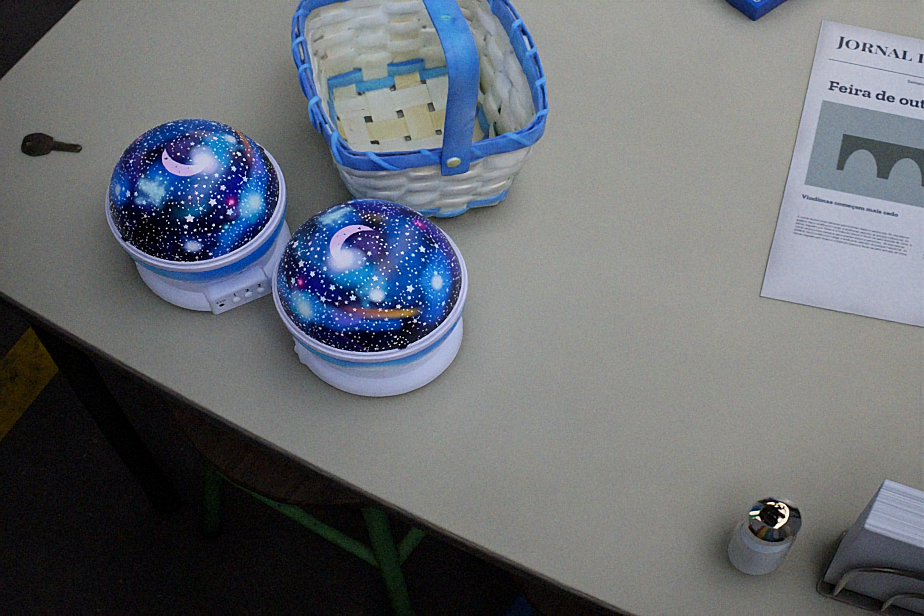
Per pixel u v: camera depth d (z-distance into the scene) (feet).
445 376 3.211
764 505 2.761
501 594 5.201
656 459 3.108
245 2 3.899
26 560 5.095
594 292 3.380
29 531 5.180
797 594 2.909
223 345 3.219
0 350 5.703
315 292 2.902
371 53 3.636
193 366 3.177
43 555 5.119
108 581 5.082
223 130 3.136
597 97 3.757
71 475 5.364
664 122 3.717
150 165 3.022
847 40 3.926
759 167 3.642
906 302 3.399
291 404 3.136
